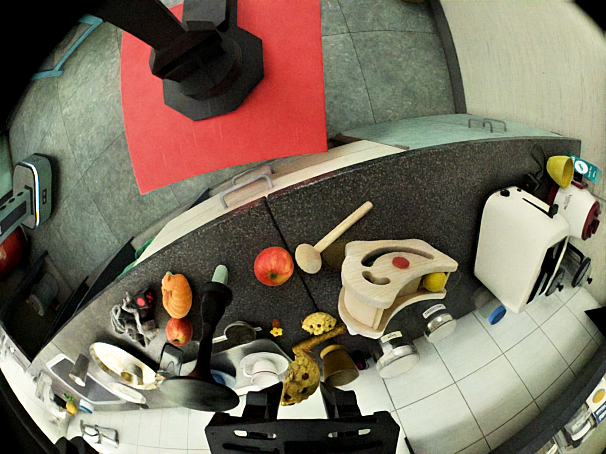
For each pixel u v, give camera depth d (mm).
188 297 371
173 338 386
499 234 400
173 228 494
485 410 470
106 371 460
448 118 772
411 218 421
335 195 360
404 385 616
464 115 841
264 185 471
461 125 588
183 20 129
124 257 872
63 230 704
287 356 566
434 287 387
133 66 167
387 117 968
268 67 282
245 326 490
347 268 348
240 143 364
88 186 675
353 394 183
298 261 365
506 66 472
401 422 533
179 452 544
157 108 258
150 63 120
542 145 358
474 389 529
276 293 456
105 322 375
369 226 412
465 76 737
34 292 529
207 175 942
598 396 198
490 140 350
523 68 400
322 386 231
